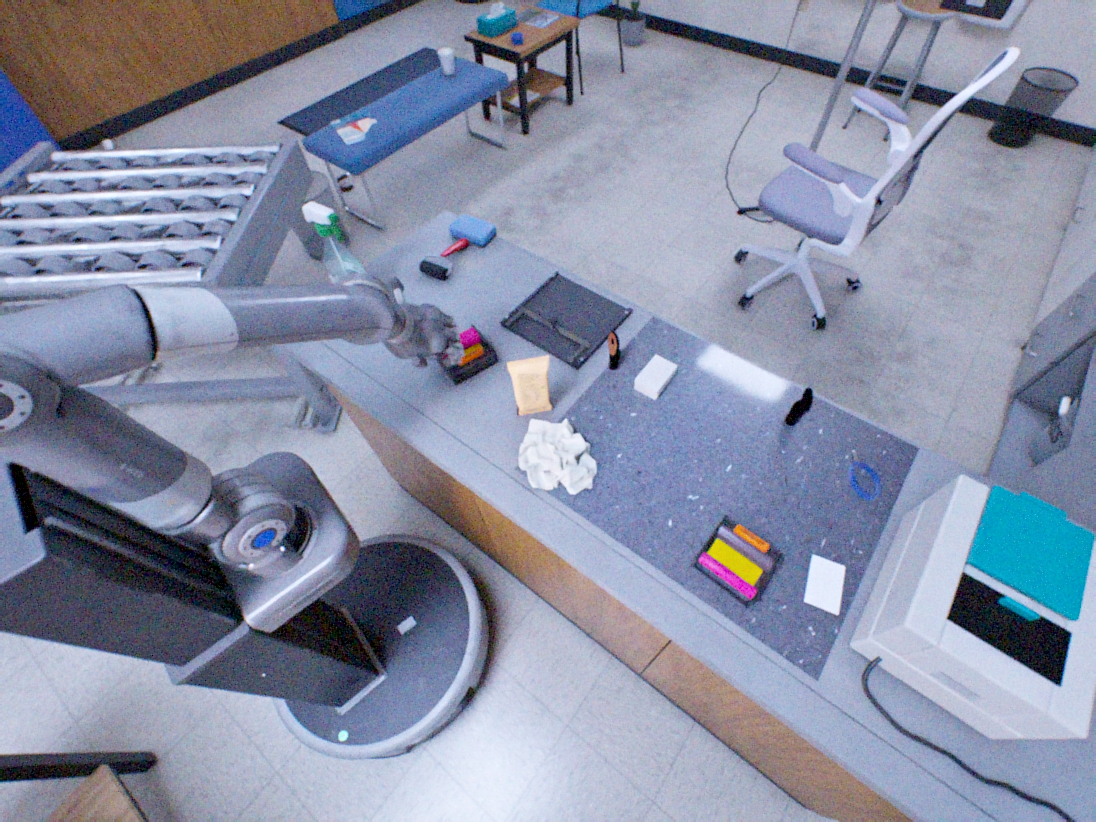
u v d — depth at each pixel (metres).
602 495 0.943
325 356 1.148
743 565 0.851
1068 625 0.649
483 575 1.765
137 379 2.210
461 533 1.811
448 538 1.841
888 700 0.753
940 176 3.023
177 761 1.482
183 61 3.556
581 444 0.967
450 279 1.282
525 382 0.934
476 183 3.079
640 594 0.845
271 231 1.770
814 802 1.219
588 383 1.091
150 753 1.474
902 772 0.705
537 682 1.578
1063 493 1.310
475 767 1.460
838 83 2.258
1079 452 1.350
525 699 1.553
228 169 1.852
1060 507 1.287
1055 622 0.650
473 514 1.373
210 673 0.811
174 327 0.521
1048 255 2.619
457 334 0.952
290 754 1.486
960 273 2.557
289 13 3.918
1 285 1.468
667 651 1.082
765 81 3.727
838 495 0.934
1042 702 0.602
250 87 3.837
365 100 3.671
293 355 1.175
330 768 1.466
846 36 3.524
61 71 3.117
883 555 0.873
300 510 0.903
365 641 1.401
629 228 2.809
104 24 3.163
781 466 0.969
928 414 2.095
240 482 0.764
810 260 2.385
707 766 1.450
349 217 2.916
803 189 2.127
